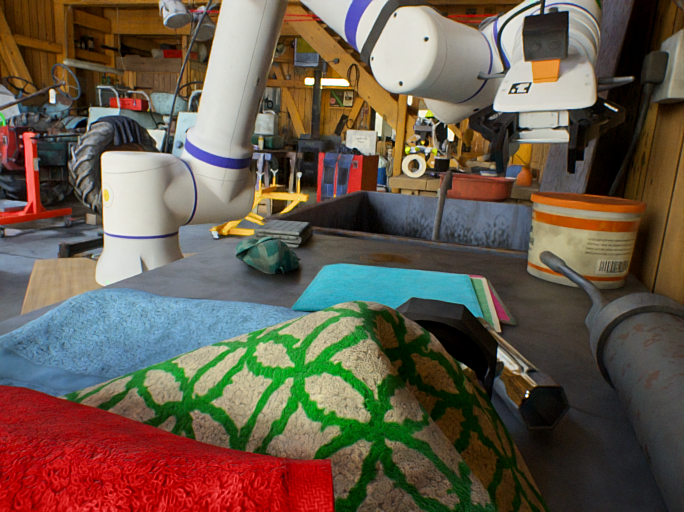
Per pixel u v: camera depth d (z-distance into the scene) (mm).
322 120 11074
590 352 438
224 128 1154
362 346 172
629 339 320
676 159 713
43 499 109
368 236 910
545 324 501
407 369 206
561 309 551
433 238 964
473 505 146
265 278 598
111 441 126
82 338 304
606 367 349
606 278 638
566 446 296
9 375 264
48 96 8619
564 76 549
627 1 760
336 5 693
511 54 683
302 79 11029
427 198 1604
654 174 805
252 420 169
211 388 185
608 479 269
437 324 287
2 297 3074
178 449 124
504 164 523
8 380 261
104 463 116
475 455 198
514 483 205
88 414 149
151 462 115
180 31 9201
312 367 169
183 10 5320
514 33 674
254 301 515
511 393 315
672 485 211
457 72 642
